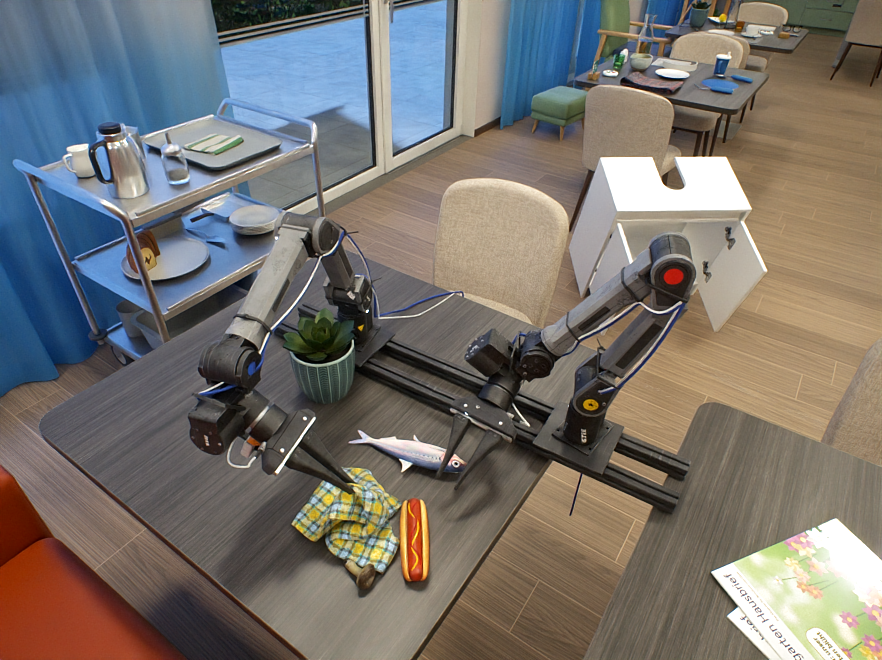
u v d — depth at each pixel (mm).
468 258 2011
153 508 1016
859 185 4072
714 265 2678
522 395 1219
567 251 3253
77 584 1215
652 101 2770
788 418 2264
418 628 864
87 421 1173
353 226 3430
